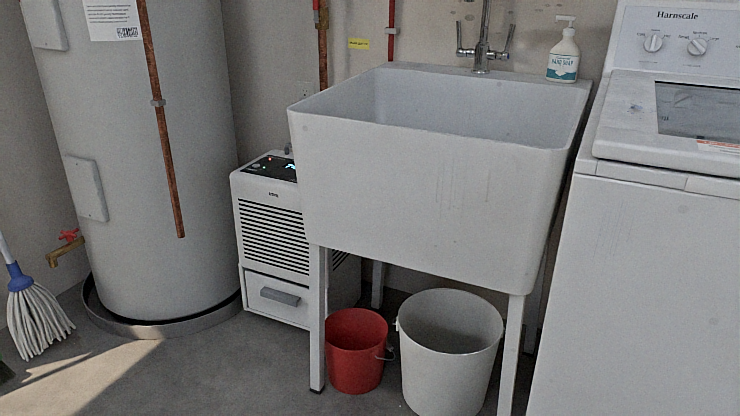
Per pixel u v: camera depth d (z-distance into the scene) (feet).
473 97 4.846
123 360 5.518
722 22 3.639
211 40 5.161
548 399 3.122
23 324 5.364
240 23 6.067
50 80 4.843
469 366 4.445
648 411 2.870
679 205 2.380
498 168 3.302
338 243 4.173
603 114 2.799
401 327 4.957
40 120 5.889
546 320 2.914
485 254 3.634
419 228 3.771
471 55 4.881
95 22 4.469
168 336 5.808
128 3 4.471
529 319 5.419
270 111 6.390
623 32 3.889
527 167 3.218
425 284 6.448
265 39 6.011
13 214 5.820
